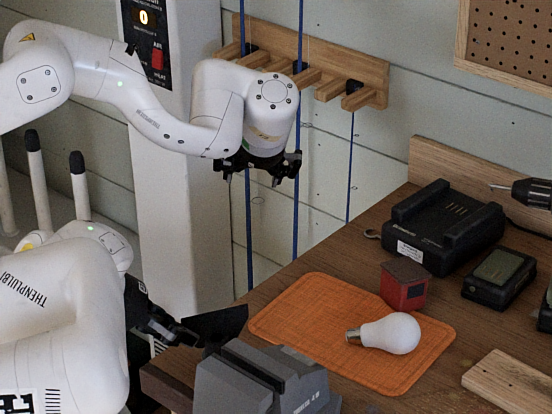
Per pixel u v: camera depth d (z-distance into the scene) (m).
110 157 2.605
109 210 2.708
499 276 1.630
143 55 2.134
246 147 1.596
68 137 2.693
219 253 2.391
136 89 1.429
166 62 2.095
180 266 2.362
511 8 1.653
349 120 2.017
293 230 2.166
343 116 2.023
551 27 1.620
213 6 2.094
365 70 1.910
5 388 0.889
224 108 1.476
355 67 1.923
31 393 0.888
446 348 1.566
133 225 2.664
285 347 1.447
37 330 0.990
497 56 1.707
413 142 1.904
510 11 1.656
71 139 2.687
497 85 1.761
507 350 1.559
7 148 2.920
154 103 1.430
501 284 1.621
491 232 1.748
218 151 1.480
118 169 2.604
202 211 2.292
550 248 1.769
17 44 1.351
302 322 1.618
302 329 1.604
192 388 1.509
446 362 1.541
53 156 2.779
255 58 2.029
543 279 1.699
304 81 1.951
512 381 1.476
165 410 2.767
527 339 1.579
